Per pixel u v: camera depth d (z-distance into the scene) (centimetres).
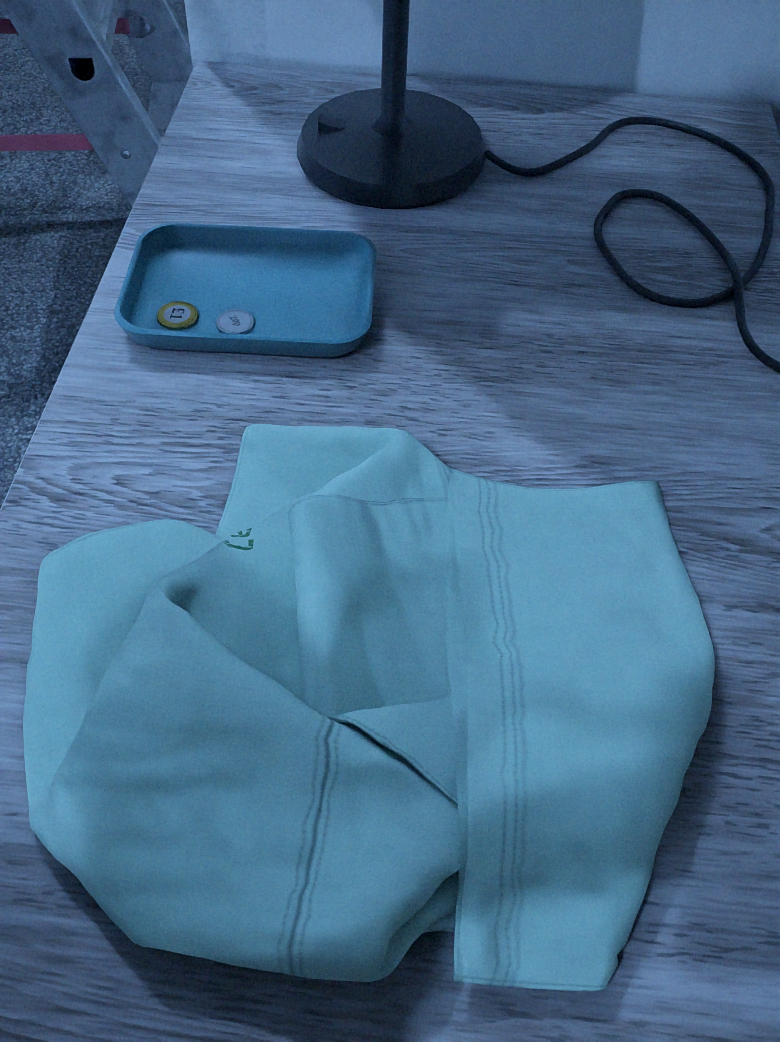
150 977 34.9
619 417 52.8
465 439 51.5
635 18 71.4
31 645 43.2
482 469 50.2
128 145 143.7
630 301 58.8
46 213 200.0
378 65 75.8
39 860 37.4
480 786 36.2
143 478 49.2
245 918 33.9
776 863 38.1
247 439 49.2
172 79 176.6
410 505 46.6
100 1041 33.7
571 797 36.6
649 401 53.6
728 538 47.9
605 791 36.8
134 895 34.2
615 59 73.8
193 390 53.2
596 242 61.9
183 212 63.1
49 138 145.4
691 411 53.2
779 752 41.0
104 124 141.0
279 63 76.4
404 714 38.2
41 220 198.5
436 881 34.4
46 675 40.9
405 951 34.3
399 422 52.1
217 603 41.4
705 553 47.3
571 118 71.5
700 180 67.0
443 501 47.5
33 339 176.7
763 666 43.5
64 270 189.0
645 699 39.0
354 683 39.9
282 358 54.9
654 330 57.3
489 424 52.2
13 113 223.0
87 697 40.4
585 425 52.4
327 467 48.8
